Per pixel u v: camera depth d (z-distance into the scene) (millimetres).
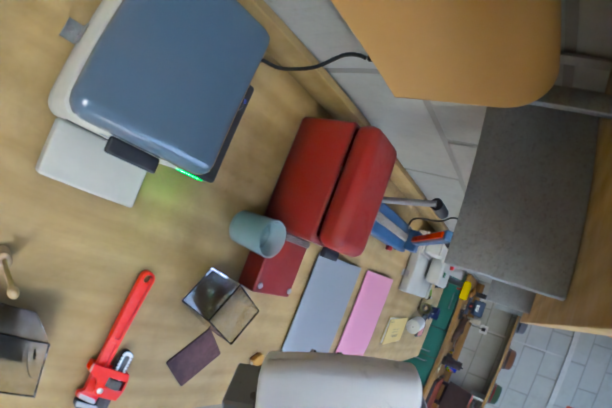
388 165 615
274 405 117
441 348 2747
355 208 558
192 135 332
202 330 584
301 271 779
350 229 558
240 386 189
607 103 248
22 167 313
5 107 282
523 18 174
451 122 588
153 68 281
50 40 301
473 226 413
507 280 371
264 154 610
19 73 285
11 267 319
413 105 591
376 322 1185
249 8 443
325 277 837
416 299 1572
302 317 800
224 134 365
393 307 1335
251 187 604
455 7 185
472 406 2745
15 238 319
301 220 591
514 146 410
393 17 218
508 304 1026
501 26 184
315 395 117
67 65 302
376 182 592
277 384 119
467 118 550
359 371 121
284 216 613
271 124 606
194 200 517
